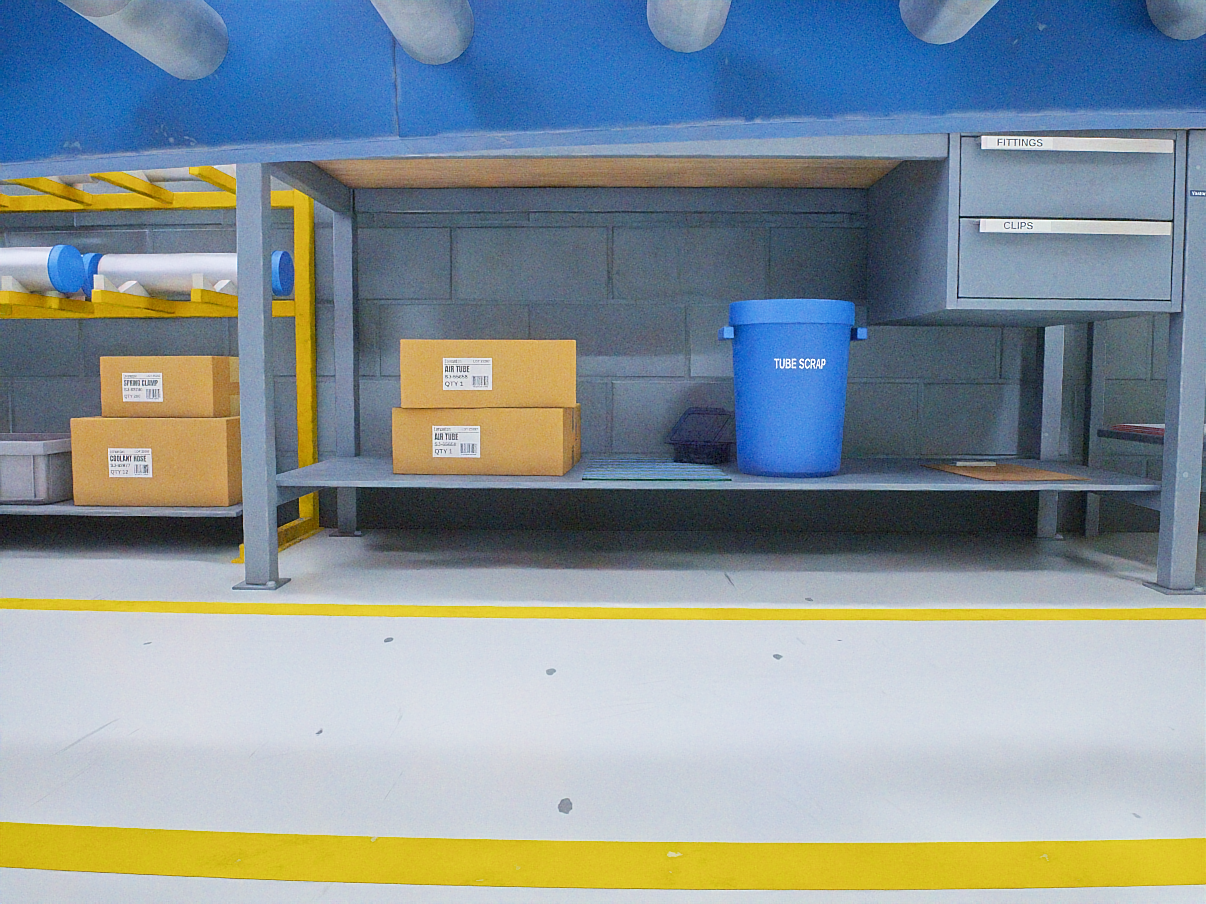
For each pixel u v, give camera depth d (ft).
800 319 5.962
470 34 1.772
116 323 7.873
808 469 6.118
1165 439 5.680
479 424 6.196
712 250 7.723
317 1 1.853
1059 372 7.401
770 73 1.846
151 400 6.729
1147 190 5.444
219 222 7.788
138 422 6.639
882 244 6.909
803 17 1.836
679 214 7.706
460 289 7.791
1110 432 7.350
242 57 1.865
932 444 7.810
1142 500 5.967
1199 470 5.551
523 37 1.851
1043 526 7.500
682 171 6.824
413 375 6.138
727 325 7.769
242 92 1.870
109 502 6.681
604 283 7.763
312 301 7.688
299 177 6.240
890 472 6.496
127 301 6.897
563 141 1.962
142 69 1.870
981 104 1.842
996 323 6.939
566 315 7.790
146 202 7.598
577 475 6.243
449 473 6.237
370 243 7.776
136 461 6.659
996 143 5.332
